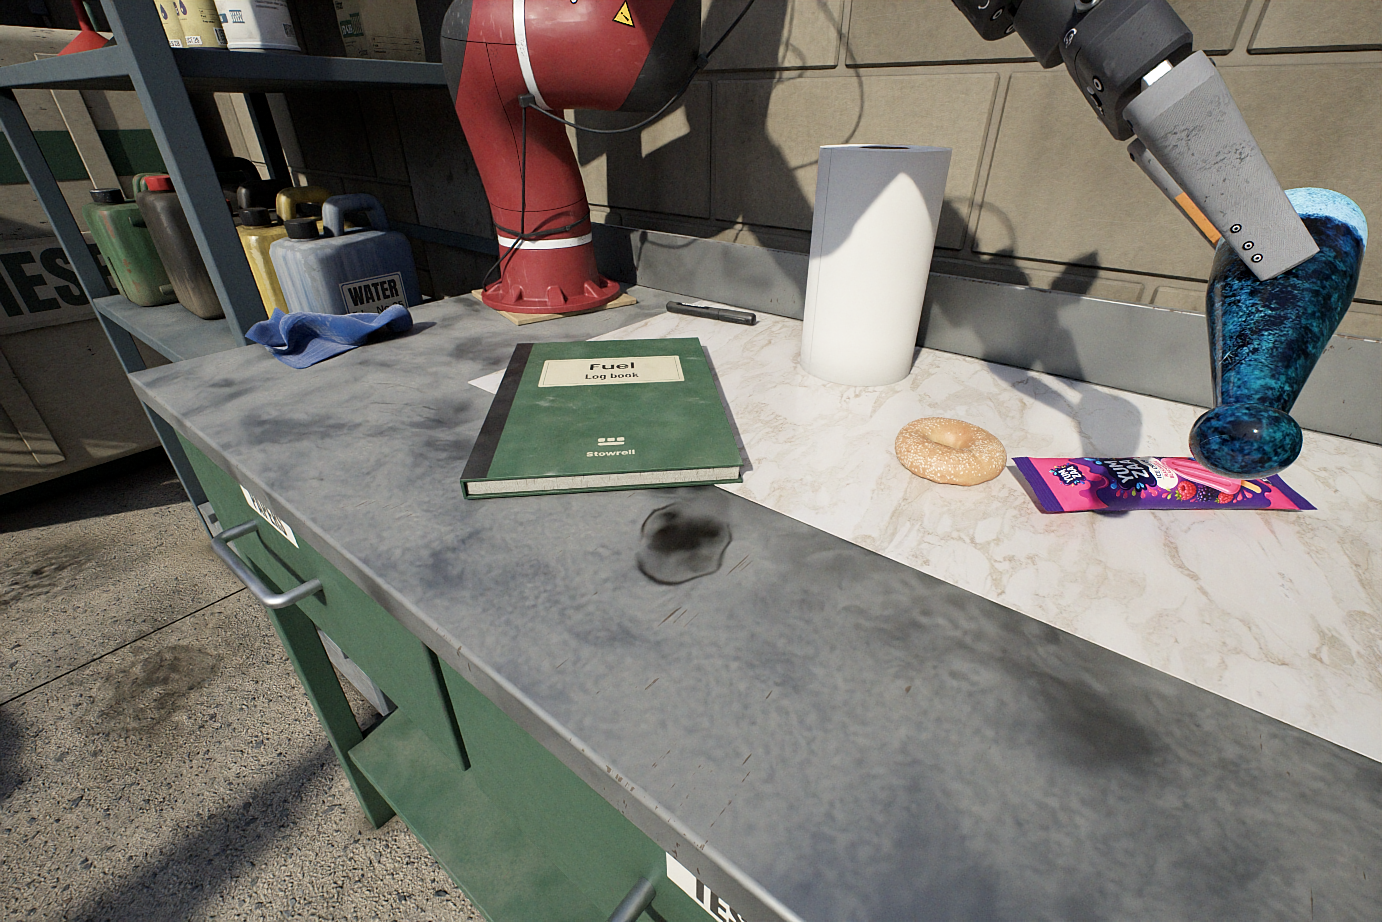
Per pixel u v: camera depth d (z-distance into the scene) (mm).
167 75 689
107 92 1729
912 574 391
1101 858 243
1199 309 641
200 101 2013
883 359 636
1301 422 570
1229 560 401
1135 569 393
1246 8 540
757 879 236
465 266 1442
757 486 477
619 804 281
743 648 337
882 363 638
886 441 543
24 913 1005
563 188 824
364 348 753
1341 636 343
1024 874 238
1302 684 314
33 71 951
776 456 519
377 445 537
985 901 230
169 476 2194
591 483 469
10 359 1743
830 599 371
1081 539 420
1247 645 337
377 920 998
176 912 1007
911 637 344
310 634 899
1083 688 314
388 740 1033
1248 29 546
